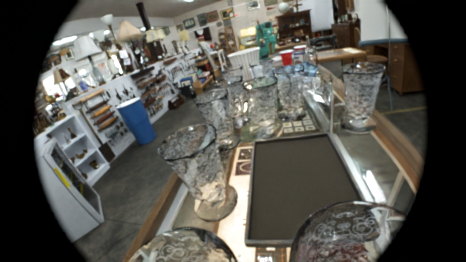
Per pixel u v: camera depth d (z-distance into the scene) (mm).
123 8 5733
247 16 9975
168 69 4316
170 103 3941
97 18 5489
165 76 4045
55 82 1840
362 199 242
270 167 369
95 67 2442
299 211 267
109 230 1394
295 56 1012
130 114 2469
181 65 4853
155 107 3615
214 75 5616
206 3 9441
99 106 2362
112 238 1313
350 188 274
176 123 3207
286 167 357
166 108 4050
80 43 2151
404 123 1635
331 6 4753
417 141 1363
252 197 313
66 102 1932
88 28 5145
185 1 7719
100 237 1336
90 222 1392
